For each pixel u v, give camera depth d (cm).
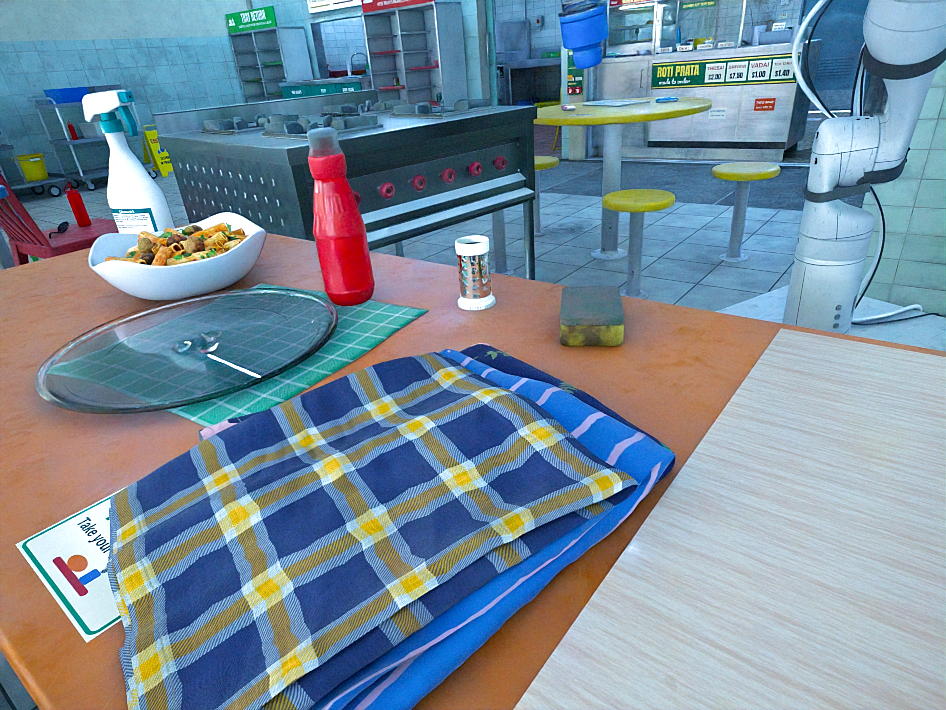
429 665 28.8
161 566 35.5
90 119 98.8
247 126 210.4
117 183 101.8
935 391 49.0
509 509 34.8
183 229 97.4
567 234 367.6
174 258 81.0
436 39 603.8
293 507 37.6
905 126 74.8
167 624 32.5
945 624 30.4
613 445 40.8
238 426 45.3
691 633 30.9
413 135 181.5
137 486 43.4
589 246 341.9
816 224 85.6
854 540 35.6
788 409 48.3
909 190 218.2
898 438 43.9
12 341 75.3
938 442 43.2
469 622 30.7
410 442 41.3
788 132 500.8
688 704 27.7
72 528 42.3
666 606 32.5
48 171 679.9
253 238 83.8
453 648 29.5
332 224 71.4
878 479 40.2
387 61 688.6
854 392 49.8
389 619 29.3
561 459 38.6
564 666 29.8
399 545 34.0
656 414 49.4
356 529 35.2
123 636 33.8
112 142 99.4
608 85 576.4
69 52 670.9
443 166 199.3
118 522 41.3
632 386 53.7
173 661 30.8
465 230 395.2
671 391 52.4
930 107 205.8
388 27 678.9
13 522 43.5
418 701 27.9
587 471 37.1
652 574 34.5
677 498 40.0
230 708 26.6
